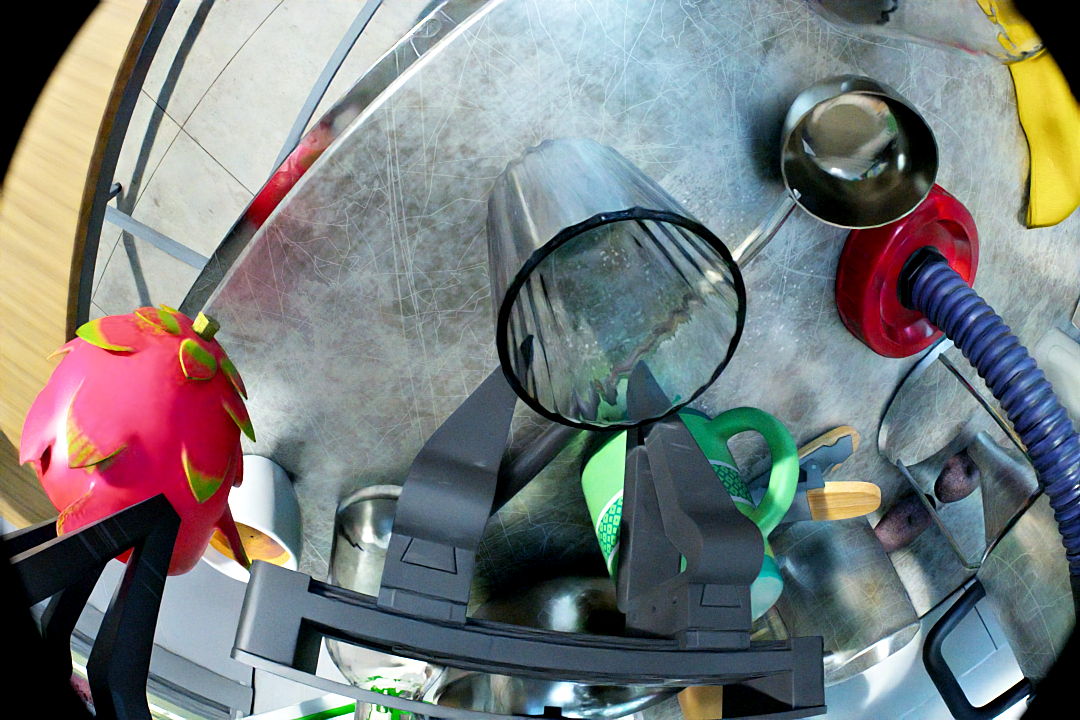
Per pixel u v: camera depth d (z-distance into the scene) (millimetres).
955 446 397
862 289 236
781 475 223
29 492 307
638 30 173
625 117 194
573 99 187
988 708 177
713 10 170
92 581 108
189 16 696
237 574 242
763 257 243
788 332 273
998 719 279
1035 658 162
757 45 180
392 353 241
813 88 169
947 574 423
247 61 805
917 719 354
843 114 191
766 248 240
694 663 107
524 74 179
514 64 176
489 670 117
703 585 119
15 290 205
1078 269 296
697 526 121
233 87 829
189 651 1088
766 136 206
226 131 881
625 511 164
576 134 196
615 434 284
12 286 202
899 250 221
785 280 253
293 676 79
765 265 246
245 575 245
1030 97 191
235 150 912
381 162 189
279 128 912
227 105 848
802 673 111
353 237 205
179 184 915
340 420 259
